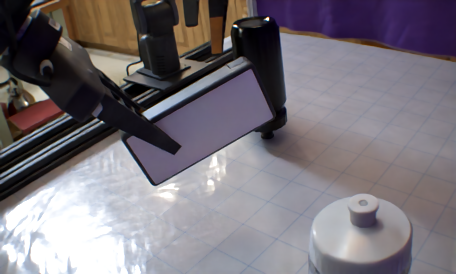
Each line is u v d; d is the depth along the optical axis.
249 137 0.787
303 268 0.518
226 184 0.682
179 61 0.994
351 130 0.759
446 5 0.909
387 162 0.667
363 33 1.103
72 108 0.369
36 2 2.034
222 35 0.553
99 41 3.966
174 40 0.964
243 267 0.534
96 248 0.596
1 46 0.358
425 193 0.592
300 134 0.772
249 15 1.263
